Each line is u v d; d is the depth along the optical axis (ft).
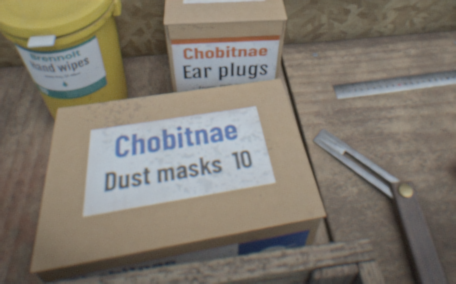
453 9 2.303
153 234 1.139
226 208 1.196
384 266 1.475
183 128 1.389
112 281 0.855
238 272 0.874
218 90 1.513
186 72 1.623
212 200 1.213
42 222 1.154
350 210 1.619
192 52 1.554
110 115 1.421
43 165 1.725
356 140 1.851
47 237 1.126
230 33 1.496
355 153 1.780
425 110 1.982
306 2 2.118
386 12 2.245
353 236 1.548
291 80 2.098
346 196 1.660
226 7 1.513
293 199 1.221
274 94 1.506
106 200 1.204
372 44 2.305
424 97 2.040
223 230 1.151
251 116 1.432
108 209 1.185
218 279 0.863
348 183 1.701
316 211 1.197
